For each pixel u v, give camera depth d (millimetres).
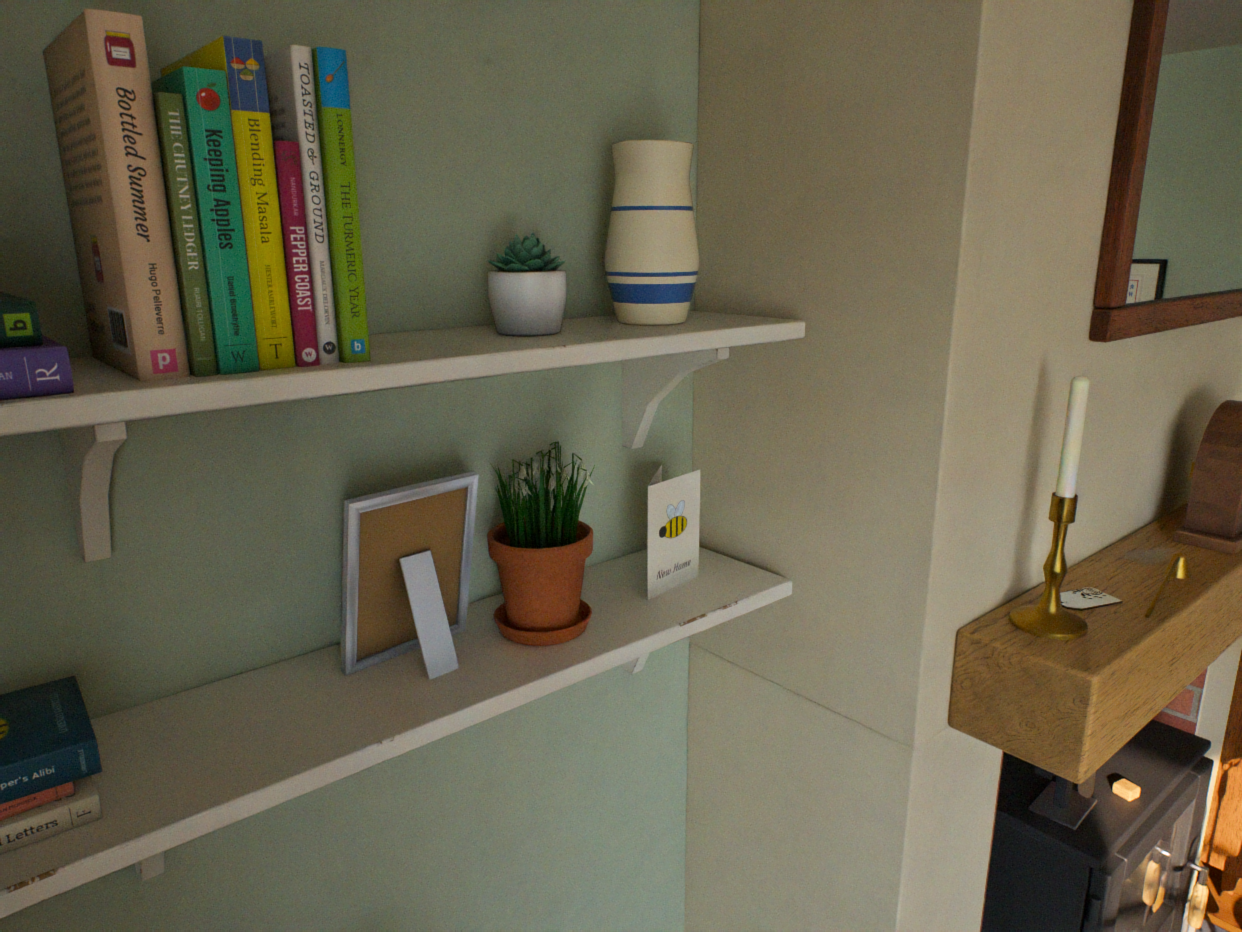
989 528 1098
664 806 1420
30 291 733
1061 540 1064
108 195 610
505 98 984
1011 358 1047
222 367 660
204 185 628
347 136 684
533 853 1247
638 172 964
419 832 1108
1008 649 1041
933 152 931
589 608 1020
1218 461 1348
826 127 1026
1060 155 1027
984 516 1082
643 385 1147
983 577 1114
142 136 603
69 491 776
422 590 905
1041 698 1019
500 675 906
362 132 887
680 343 933
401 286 948
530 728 1196
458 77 943
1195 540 1366
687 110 1162
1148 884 1844
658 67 1117
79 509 749
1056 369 1134
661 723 1374
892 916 1157
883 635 1089
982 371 1007
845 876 1209
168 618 857
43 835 661
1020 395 1082
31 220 724
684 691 1396
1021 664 1031
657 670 1343
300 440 908
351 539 844
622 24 1068
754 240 1137
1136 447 1380
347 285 707
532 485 961
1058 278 1086
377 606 904
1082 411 1020
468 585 983
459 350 798
